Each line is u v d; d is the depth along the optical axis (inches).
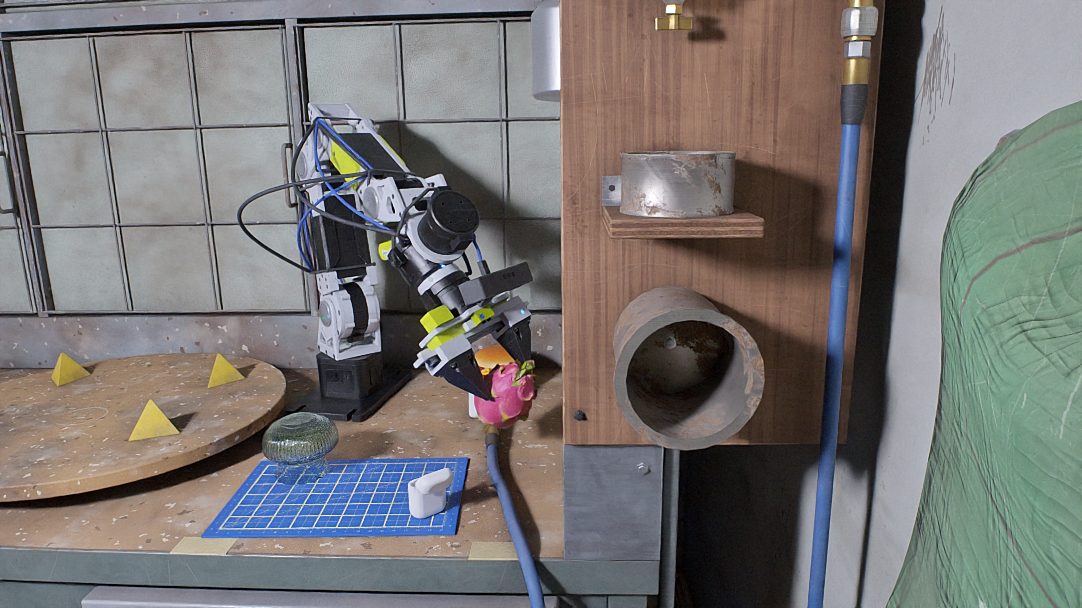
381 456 36.79
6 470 31.43
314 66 46.31
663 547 29.19
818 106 22.65
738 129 22.93
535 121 46.58
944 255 11.32
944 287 11.31
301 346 50.56
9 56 46.99
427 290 33.87
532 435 39.07
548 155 47.07
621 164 23.35
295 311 49.63
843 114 21.63
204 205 48.13
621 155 21.27
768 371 24.84
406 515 30.77
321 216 41.54
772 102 22.68
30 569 28.83
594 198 23.66
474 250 48.81
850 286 24.00
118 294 50.67
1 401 39.98
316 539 29.21
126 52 46.57
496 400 33.66
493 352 45.29
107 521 30.68
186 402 39.54
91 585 29.57
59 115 47.75
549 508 31.41
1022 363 8.64
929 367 22.12
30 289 50.87
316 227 42.09
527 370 33.45
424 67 46.05
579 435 25.72
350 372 43.35
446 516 30.65
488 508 31.50
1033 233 9.63
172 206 48.95
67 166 48.58
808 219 23.52
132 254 49.91
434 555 28.00
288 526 29.99
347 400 43.50
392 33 45.62
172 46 46.36
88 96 47.36
